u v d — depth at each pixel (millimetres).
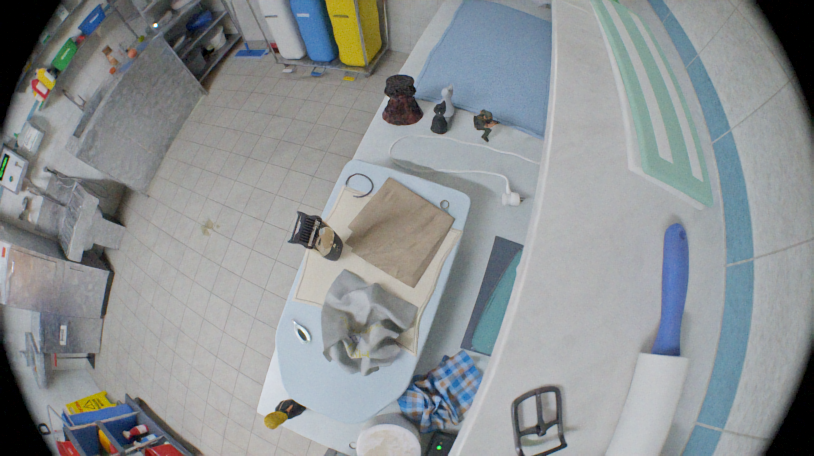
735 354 132
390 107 737
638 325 183
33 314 654
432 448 535
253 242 1643
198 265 1604
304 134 1837
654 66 242
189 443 1249
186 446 1237
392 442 513
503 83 829
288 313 568
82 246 1130
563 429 160
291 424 578
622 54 242
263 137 1844
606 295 191
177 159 1834
